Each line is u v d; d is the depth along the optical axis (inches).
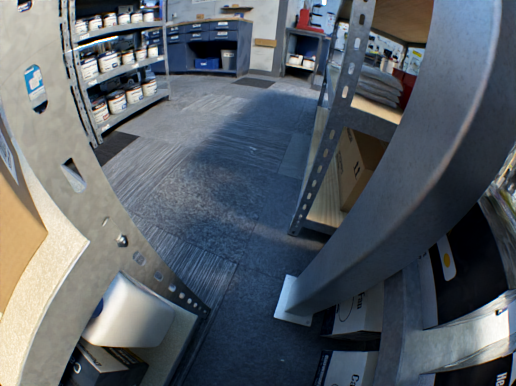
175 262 21.68
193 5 81.31
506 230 2.68
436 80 3.29
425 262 6.61
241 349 14.84
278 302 19.11
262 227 27.09
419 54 156.71
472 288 2.85
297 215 22.96
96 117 37.99
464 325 3.55
